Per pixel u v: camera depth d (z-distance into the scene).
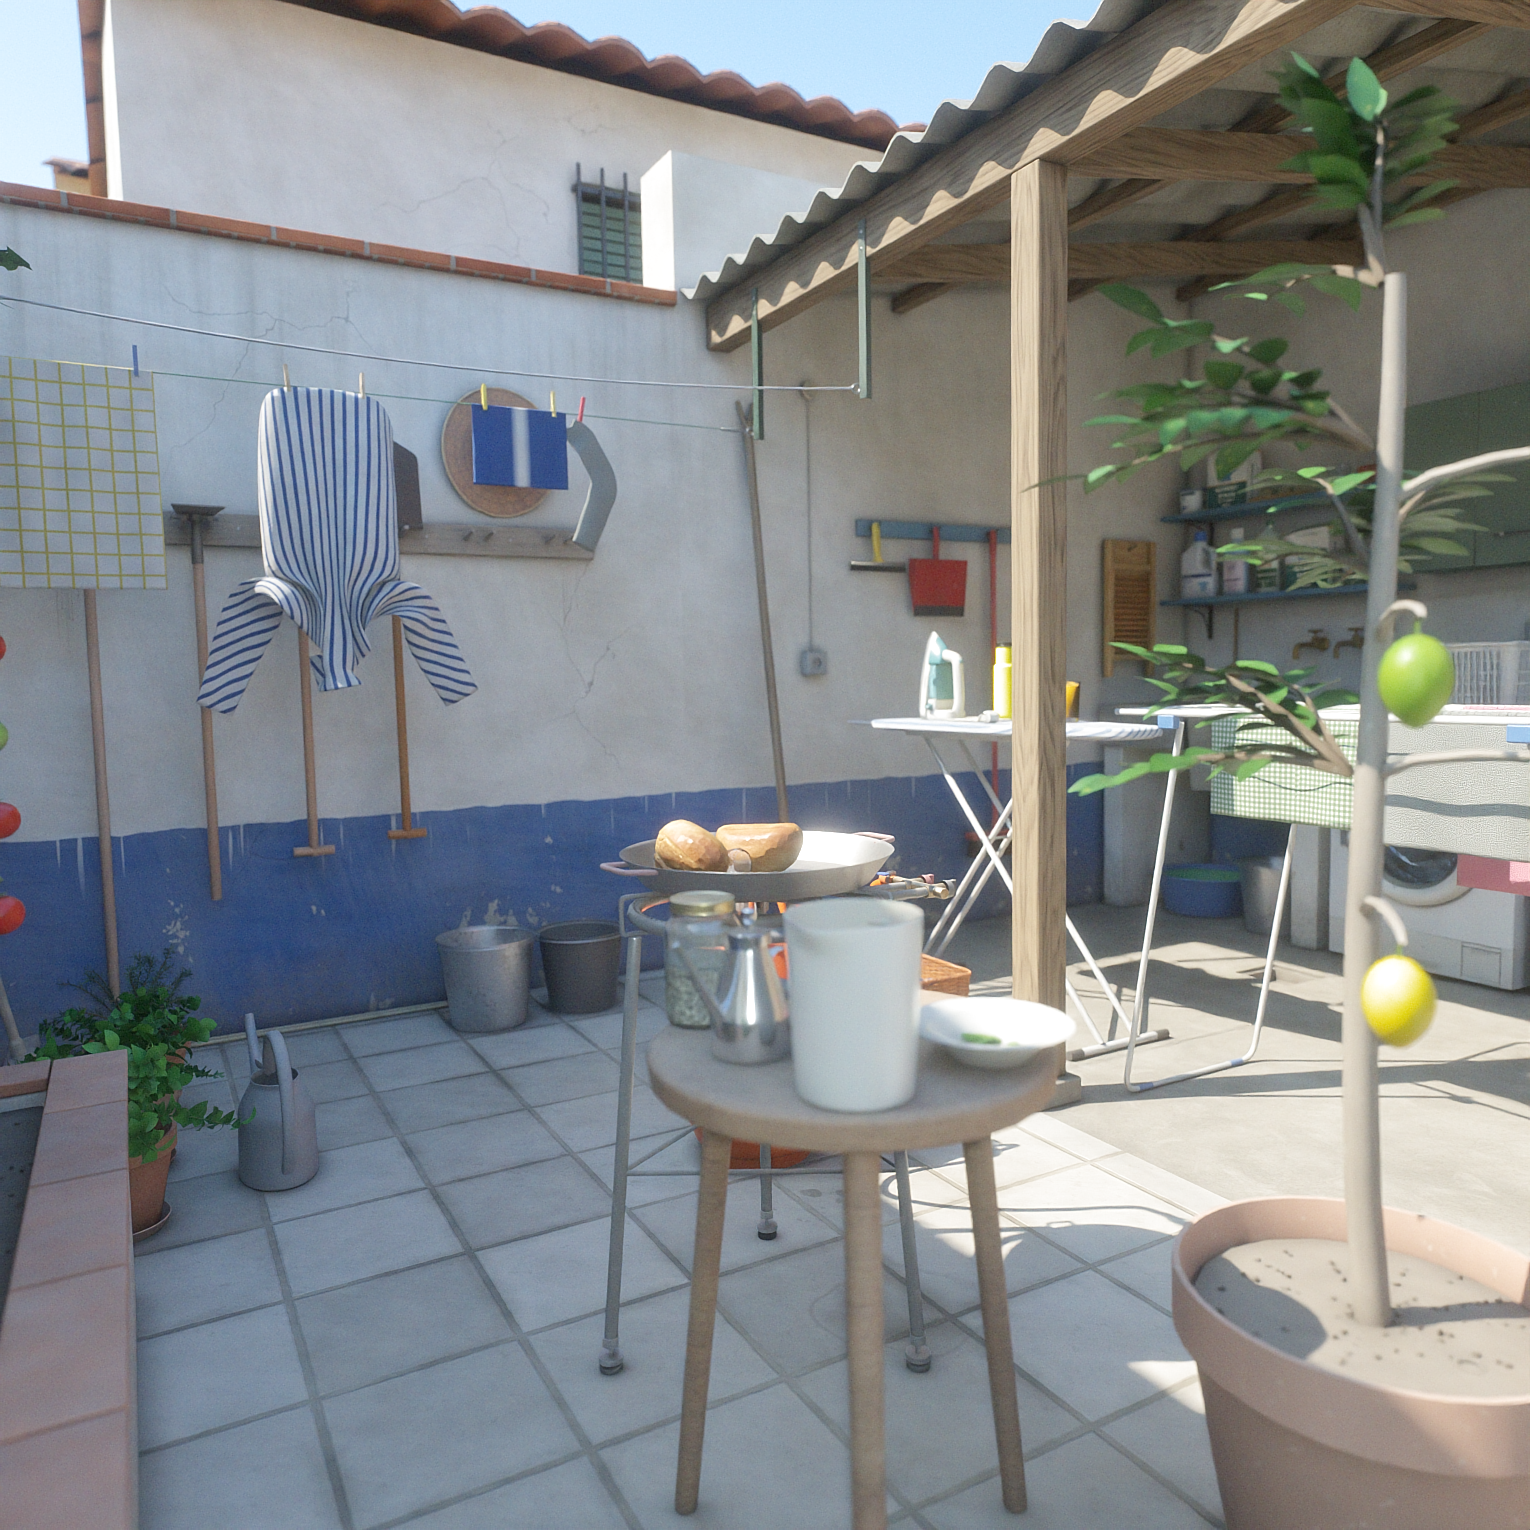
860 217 3.067
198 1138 2.553
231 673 2.978
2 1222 1.359
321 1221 2.149
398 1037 3.245
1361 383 4.346
